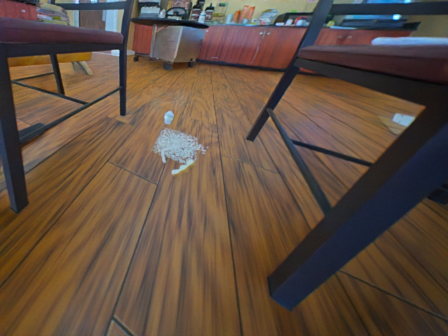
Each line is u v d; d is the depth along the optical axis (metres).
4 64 0.212
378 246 0.282
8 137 0.241
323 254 0.173
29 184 0.348
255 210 0.328
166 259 0.245
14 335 0.175
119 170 0.402
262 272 0.238
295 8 2.454
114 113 0.699
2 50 0.206
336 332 0.192
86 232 0.271
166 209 0.317
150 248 0.256
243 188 0.377
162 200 0.335
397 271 0.251
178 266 0.238
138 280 0.222
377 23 1.766
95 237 0.265
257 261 0.250
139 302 0.203
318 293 0.222
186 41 1.694
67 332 0.179
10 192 0.278
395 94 0.159
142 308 0.199
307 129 0.684
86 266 0.231
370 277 0.242
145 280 0.222
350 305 0.213
